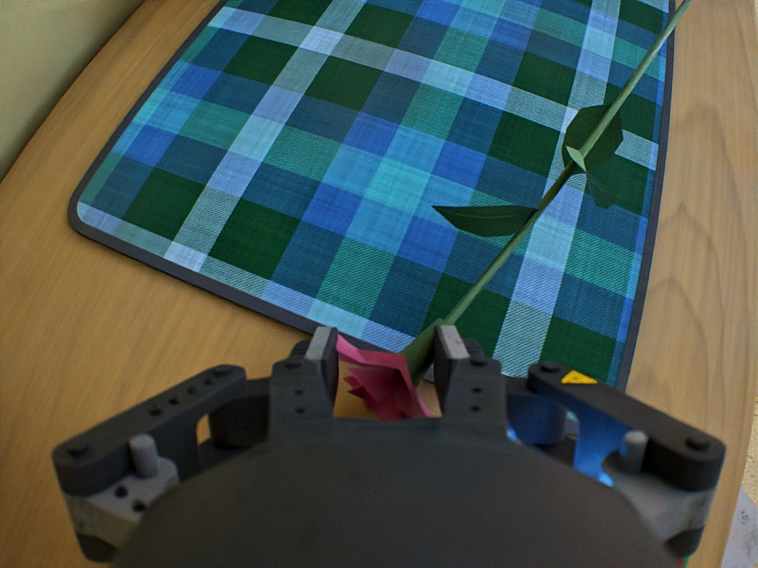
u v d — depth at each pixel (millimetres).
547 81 264
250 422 128
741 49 296
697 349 215
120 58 270
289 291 216
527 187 238
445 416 94
